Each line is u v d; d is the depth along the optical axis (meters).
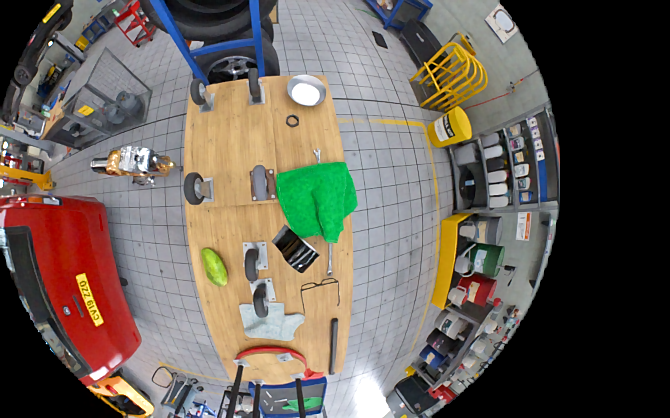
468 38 0.604
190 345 1.202
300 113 0.591
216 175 0.543
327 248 0.531
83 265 0.630
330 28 1.745
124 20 2.064
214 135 0.561
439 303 1.089
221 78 1.298
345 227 0.540
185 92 1.589
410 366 1.003
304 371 0.402
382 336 1.215
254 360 0.415
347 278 0.515
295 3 1.846
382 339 1.206
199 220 0.541
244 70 1.190
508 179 0.637
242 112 0.572
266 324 0.466
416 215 1.419
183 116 1.550
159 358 1.107
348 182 0.543
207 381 1.078
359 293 1.321
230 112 0.573
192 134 0.581
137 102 1.423
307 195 0.521
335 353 0.438
